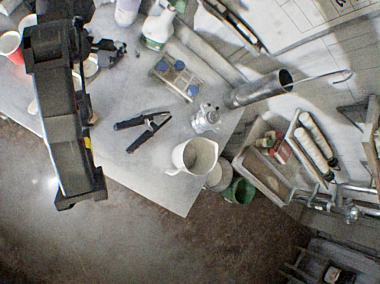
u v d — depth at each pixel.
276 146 0.915
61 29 0.161
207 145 0.647
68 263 1.378
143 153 0.661
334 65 0.419
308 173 1.130
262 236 2.274
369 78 0.373
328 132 0.696
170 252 1.768
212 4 0.400
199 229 1.865
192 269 1.905
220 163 1.681
